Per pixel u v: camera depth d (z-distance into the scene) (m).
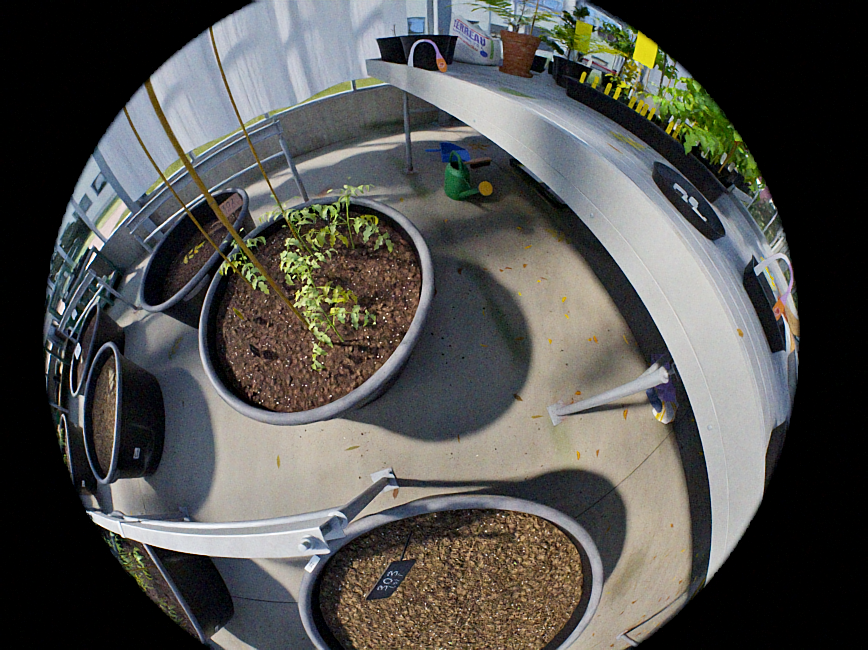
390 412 0.910
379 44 0.717
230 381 0.640
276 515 0.740
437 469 0.827
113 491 0.592
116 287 1.352
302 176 1.553
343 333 0.685
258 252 0.827
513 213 1.298
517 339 1.004
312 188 1.466
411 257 0.785
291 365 0.652
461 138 1.709
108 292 1.155
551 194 1.319
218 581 0.515
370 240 0.810
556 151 0.335
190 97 0.639
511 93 0.517
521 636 0.316
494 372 0.957
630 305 1.060
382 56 0.802
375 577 0.436
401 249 0.792
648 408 0.851
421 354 0.993
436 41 0.539
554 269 1.141
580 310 1.051
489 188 1.007
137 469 0.595
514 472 0.808
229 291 0.768
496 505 0.456
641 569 0.518
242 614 0.469
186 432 0.853
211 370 0.592
